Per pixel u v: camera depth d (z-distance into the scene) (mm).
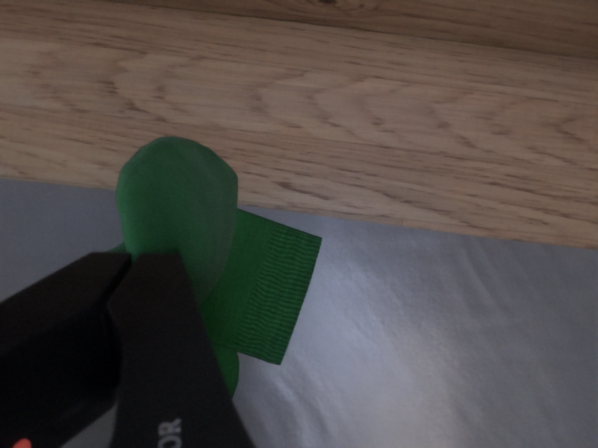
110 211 241
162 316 74
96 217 240
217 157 176
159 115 251
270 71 258
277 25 262
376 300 239
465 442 229
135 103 252
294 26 262
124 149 247
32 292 80
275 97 255
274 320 233
